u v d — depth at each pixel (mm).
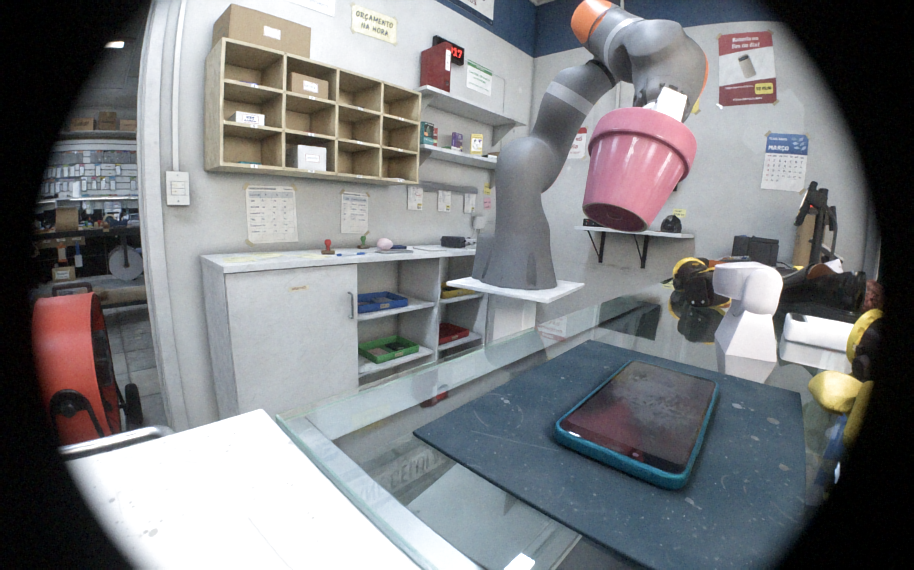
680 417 225
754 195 1824
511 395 271
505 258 1085
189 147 1248
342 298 1435
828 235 1601
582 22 841
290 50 1241
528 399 266
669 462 180
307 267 1310
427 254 1707
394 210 1973
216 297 1223
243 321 1178
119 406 1608
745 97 1773
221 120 1115
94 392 1081
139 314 3416
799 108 1598
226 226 1398
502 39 2338
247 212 1446
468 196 2359
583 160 2473
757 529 142
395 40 1775
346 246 1804
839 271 762
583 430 209
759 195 1808
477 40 2180
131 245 5480
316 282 1344
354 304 1479
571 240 2607
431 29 1920
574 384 293
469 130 2272
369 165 1634
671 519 154
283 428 232
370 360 1745
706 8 1806
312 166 1384
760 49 1665
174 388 1335
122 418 1688
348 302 1457
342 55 1599
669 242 2167
